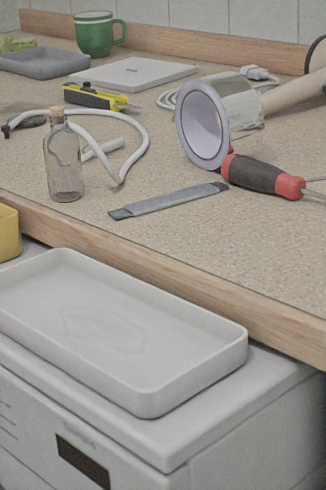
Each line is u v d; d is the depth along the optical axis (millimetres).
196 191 878
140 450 598
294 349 651
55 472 714
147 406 602
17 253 879
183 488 603
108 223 827
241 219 815
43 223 874
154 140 1066
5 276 798
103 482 650
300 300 660
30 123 1152
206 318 700
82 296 788
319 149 993
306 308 648
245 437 640
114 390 621
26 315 762
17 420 737
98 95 1208
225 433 621
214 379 642
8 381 724
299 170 931
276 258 732
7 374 725
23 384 709
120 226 818
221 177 927
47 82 1396
